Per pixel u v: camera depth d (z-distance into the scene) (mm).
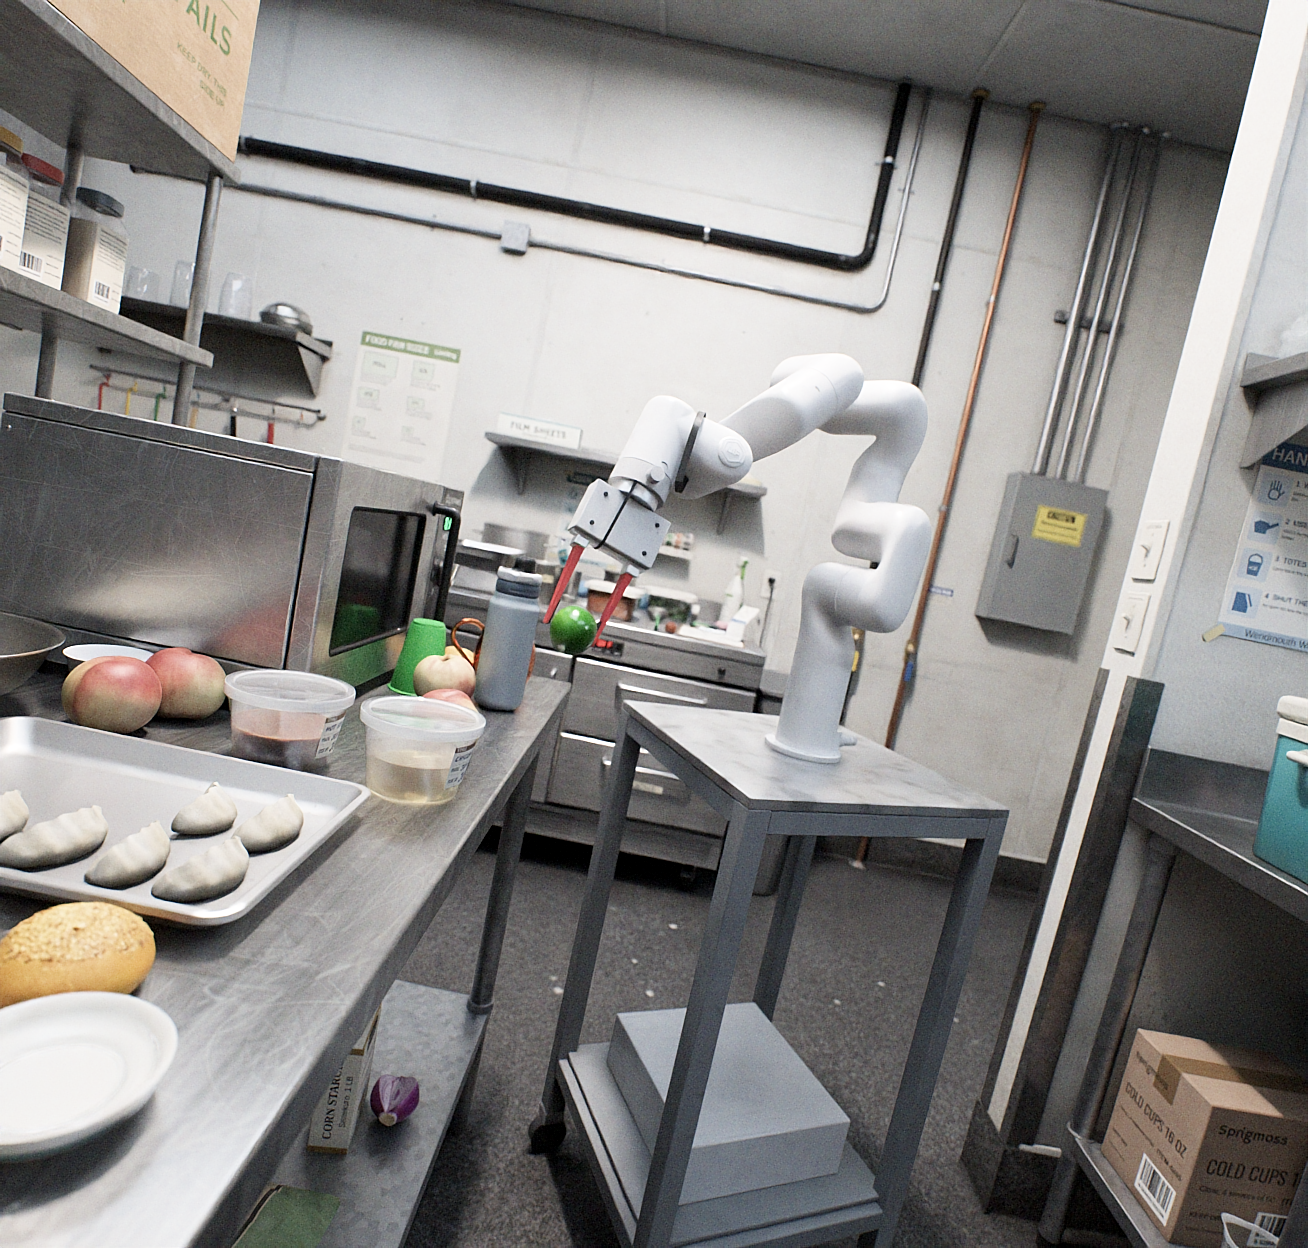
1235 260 1346
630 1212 1102
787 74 2987
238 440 826
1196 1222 1176
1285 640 1371
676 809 2491
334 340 3121
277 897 512
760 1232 1111
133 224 3092
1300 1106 1194
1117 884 1423
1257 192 1322
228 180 1363
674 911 2495
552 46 2995
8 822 503
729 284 3068
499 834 2816
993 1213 1482
